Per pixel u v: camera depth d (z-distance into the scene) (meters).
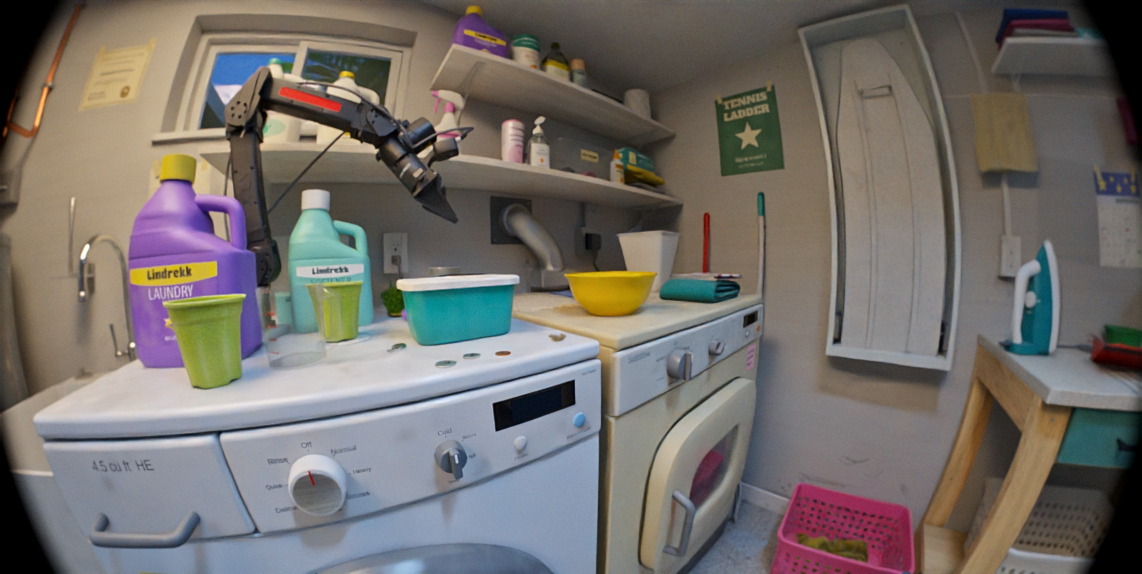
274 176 0.555
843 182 0.734
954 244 0.469
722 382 0.697
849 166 0.709
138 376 0.138
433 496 0.276
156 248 0.168
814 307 0.929
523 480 0.347
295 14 0.526
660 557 0.516
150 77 0.262
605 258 1.403
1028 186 0.274
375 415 0.238
